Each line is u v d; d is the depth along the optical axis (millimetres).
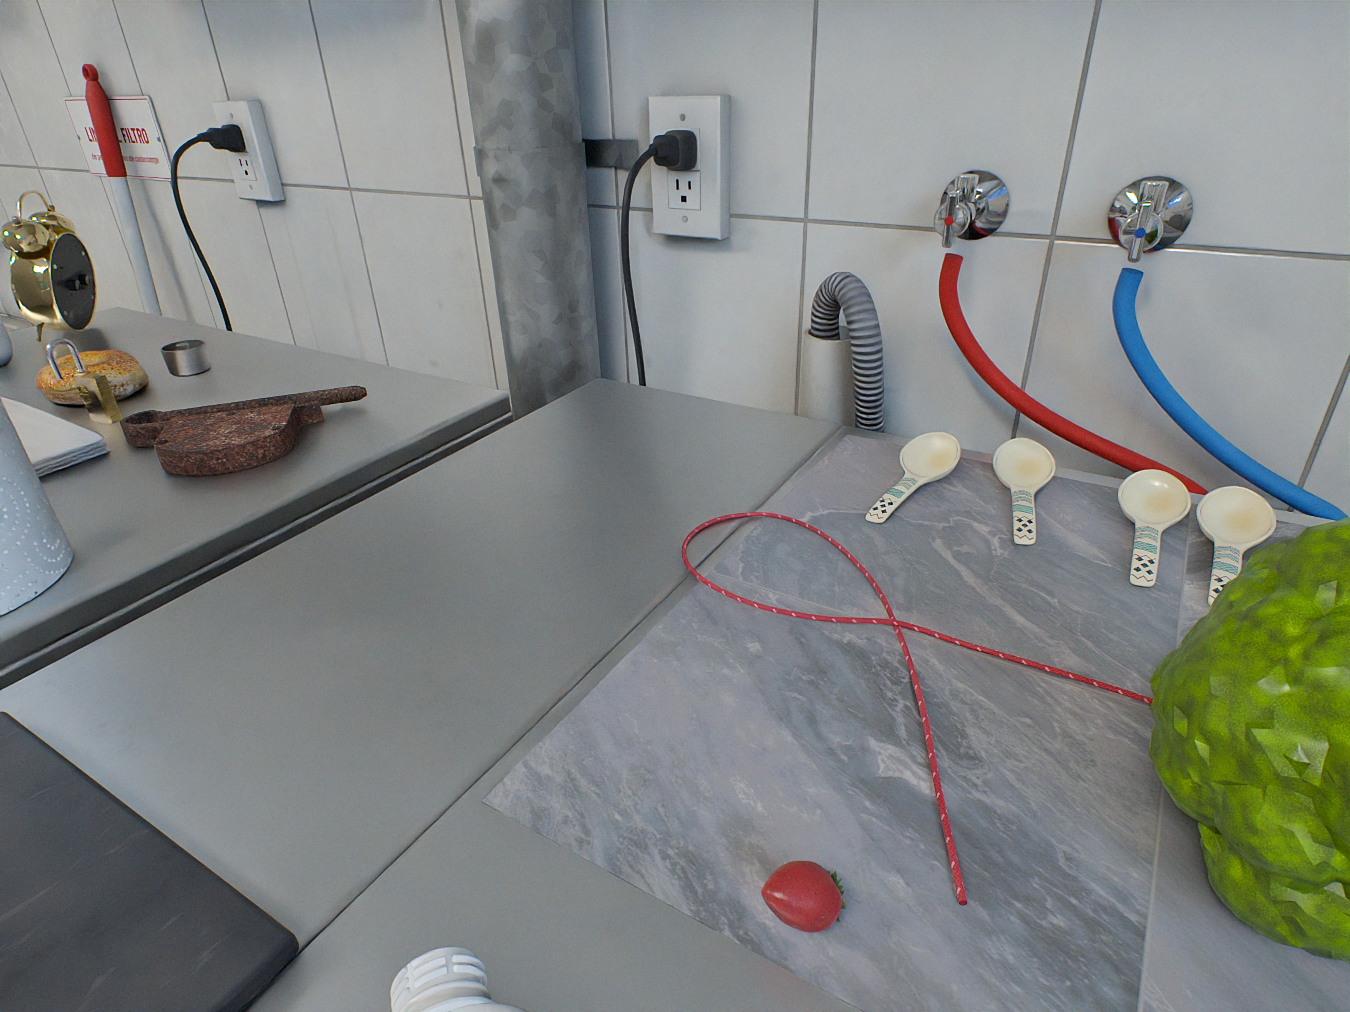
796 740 351
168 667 408
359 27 855
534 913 284
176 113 1084
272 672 402
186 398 751
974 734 351
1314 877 226
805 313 728
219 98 1024
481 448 633
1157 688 285
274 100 972
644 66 707
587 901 287
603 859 301
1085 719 356
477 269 918
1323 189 506
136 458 635
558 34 664
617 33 706
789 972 263
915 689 373
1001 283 629
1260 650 239
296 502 576
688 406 697
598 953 270
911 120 612
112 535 529
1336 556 239
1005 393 618
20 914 277
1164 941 267
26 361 867
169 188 1169
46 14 1142
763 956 267
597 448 626
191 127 1080
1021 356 645
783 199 693
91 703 386
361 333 1081
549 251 734
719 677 388
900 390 712
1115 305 553
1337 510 547
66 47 1151
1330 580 237
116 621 488
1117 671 383
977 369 621
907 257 659
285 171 1018
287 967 270
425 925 281
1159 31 514
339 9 858
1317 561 242
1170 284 571
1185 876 288
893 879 290
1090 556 471
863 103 625
